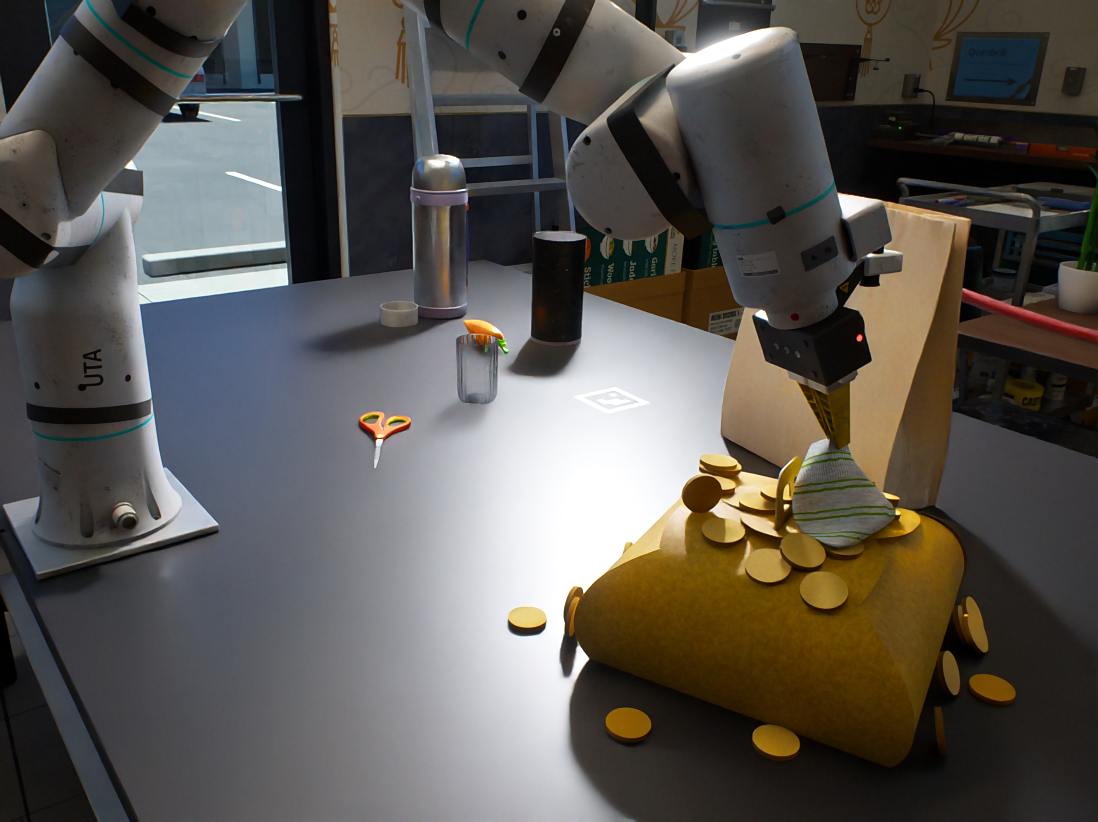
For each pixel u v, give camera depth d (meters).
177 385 1.531
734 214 0.704
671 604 0.808
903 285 1.101
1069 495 1.234
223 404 1.457
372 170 3.276
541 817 0.694
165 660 0.856
